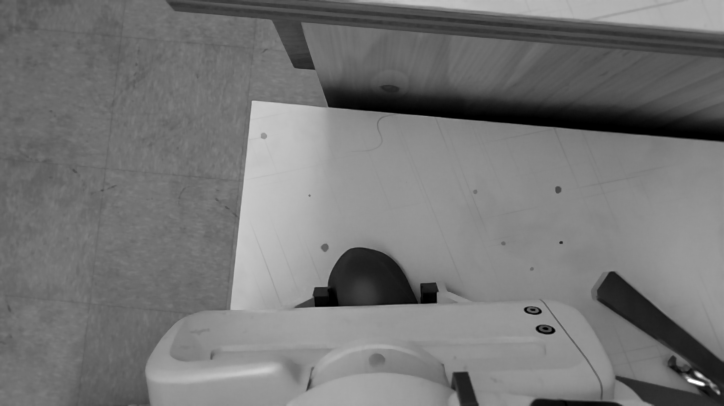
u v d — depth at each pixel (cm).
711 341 30.7
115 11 110.5
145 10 110.4
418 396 13.5
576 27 17.2
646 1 16.7
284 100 108.9
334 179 31.5
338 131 31.7
